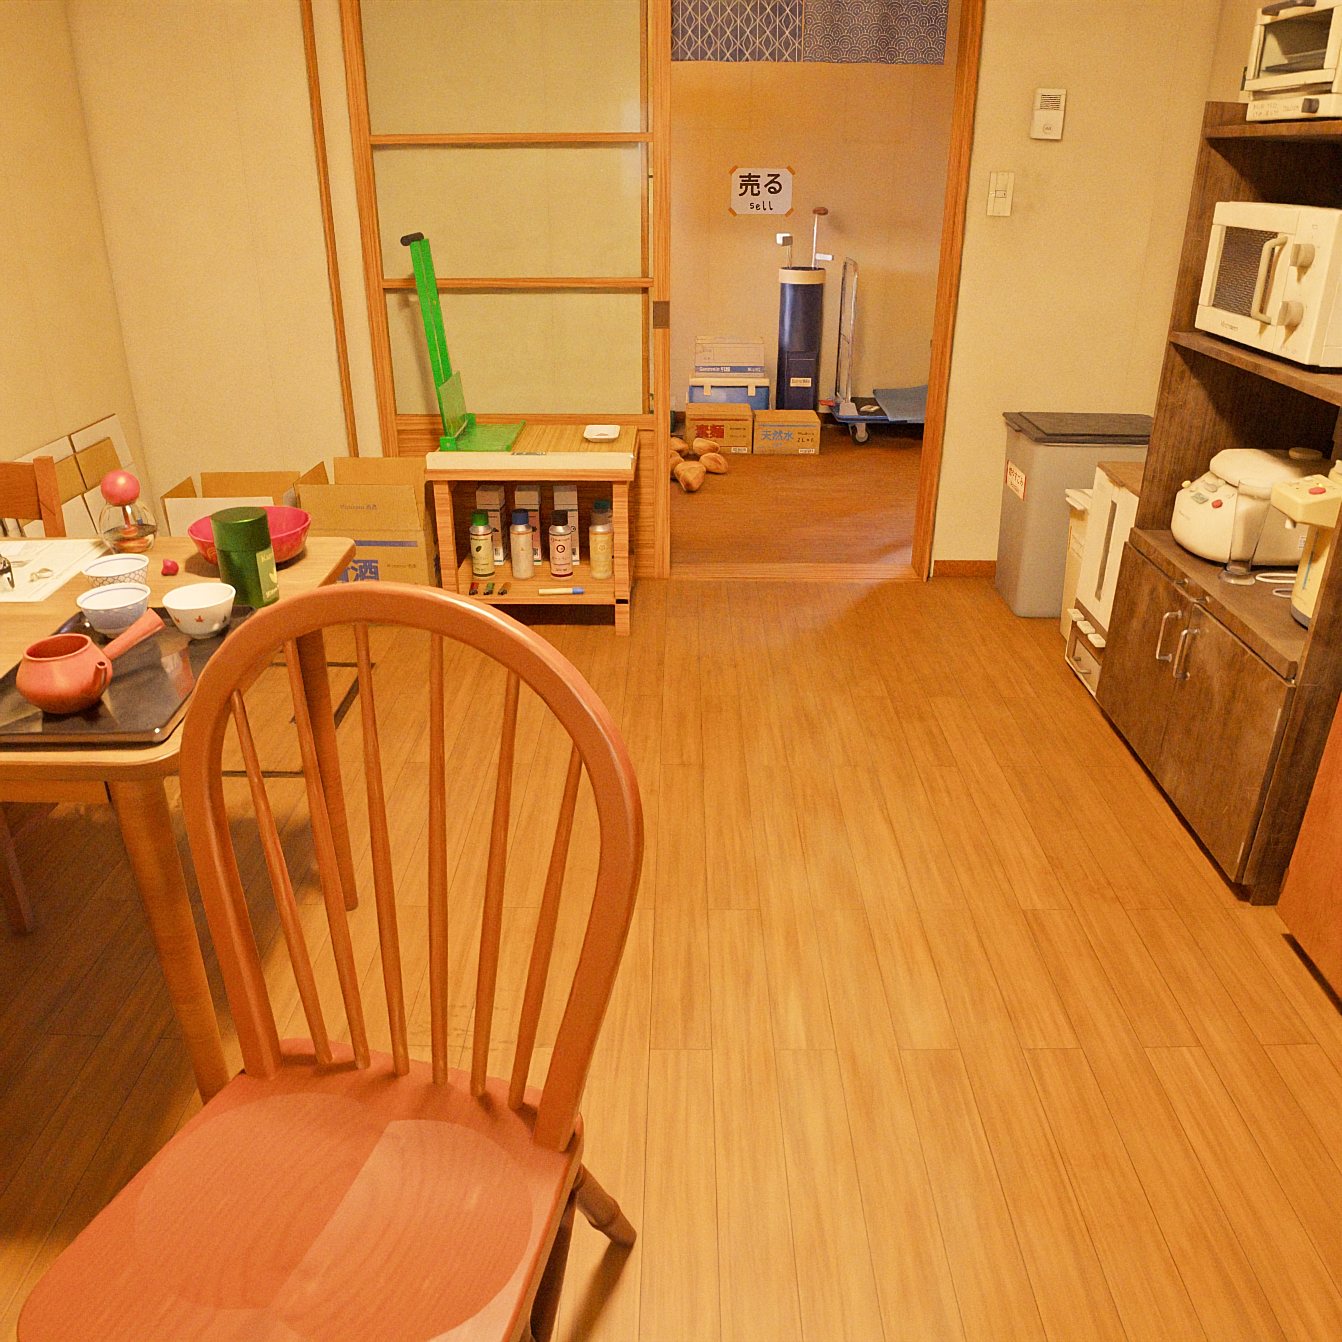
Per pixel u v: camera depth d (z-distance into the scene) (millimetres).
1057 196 3186
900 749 2624
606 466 3006
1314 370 1926
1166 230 3222
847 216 5410
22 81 2786
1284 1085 1648
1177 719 2289
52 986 1843
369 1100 1089
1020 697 2880
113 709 1234
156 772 1150
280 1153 1030
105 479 1696
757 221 5425
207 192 3196
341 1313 872
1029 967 1909
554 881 990
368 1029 1767
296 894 2093
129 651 1382
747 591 3578
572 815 970
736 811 2373
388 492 3109
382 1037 1751
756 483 4770
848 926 2016
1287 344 1935
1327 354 1870
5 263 2754
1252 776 1976
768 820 2341
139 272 3296
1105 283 3292
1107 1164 1521
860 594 3558
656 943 1971
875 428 5773
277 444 3532
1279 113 1989
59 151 2981
